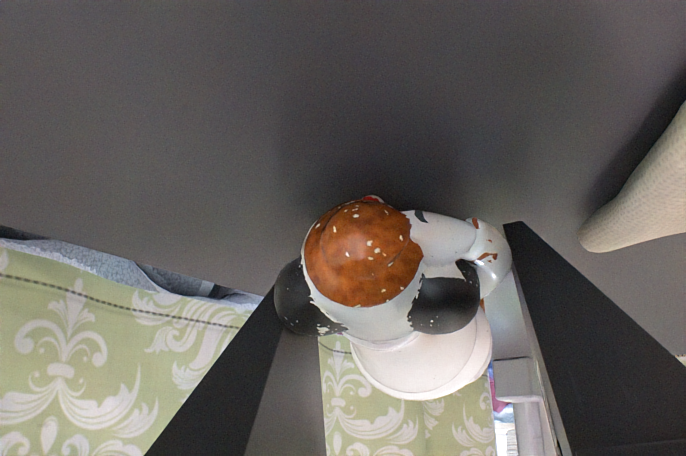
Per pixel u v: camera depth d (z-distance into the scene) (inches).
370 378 7.39
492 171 5.19
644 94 4.07
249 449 4.15
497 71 3.84
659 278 8.28
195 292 16.68
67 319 7.59
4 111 4.30
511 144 4.74
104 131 4.56
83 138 4.67
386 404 12.01
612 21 3.39
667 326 11.31
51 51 3.66
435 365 6.29
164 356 8.80
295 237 6.77
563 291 4.59
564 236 6.71
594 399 3.59
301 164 5.07
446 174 5.25
